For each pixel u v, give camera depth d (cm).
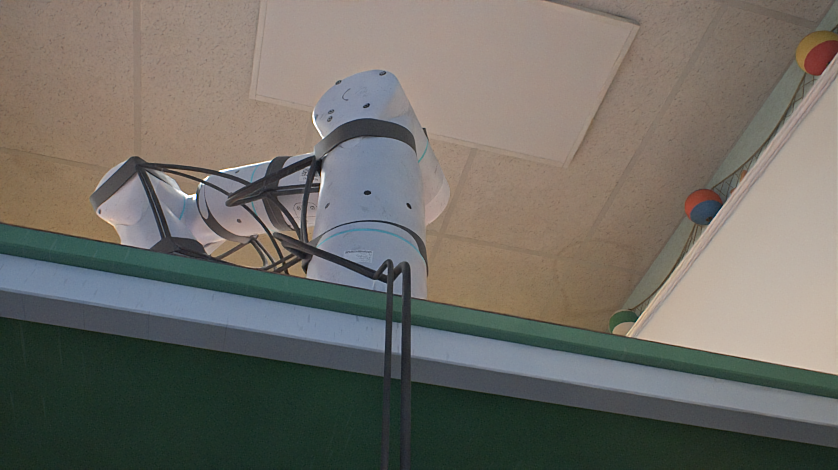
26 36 229.1
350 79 89.1
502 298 320.2
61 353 57.2
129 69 237.9
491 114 248.9
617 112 253.0
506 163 267.8
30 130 253.9
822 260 144.5
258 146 260.5
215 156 263.2
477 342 56.0
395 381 60.6
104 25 227.0
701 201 257.1
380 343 53.1
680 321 189.7
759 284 161.8
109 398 61.6
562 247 298.8
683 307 189.6
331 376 60.0
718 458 70.5
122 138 257.0
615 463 70.8
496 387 56.0
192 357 57.9
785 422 60.3
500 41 229.7
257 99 242.7
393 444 67.6
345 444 67.5
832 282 140.8
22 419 63.6
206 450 67.8
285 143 259.7
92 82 241.0
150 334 50.8
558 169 270.2
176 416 63.7
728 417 59.6
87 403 62.1
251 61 236.7
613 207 283.9
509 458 69.8
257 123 253.6
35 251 49.4
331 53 231.6
